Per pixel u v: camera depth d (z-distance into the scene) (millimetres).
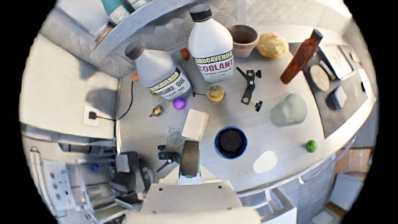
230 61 260
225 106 333
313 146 186
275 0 212
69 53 197
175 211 87
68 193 376
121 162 283
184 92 346
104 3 109
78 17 103
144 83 242
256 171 261
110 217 634
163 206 92
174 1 157
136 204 219
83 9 93
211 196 114
